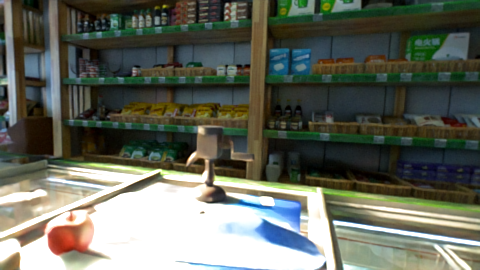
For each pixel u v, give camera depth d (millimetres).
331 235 532
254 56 1840
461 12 1535
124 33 2206
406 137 1612
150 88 2693
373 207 743
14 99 2654
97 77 2412
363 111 2083
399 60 1709
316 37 2150
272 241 488
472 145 1509
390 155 2014
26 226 504
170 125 2135
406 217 697
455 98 1887
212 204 687
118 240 490
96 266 370
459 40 1708
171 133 2611
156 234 515
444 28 1829
